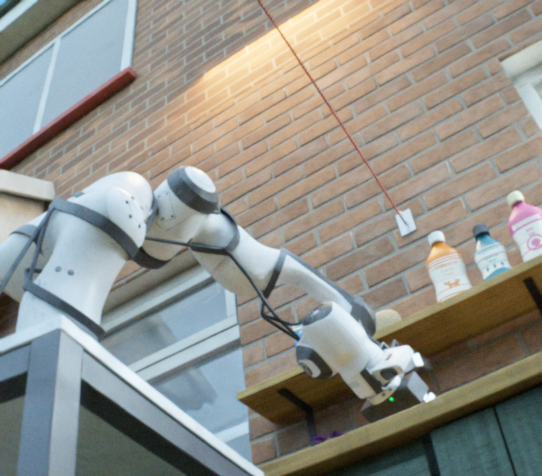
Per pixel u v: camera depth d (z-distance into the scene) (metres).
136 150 2.995
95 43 3.964
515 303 1.498
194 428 0.738
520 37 2.038
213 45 3.133
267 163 2.408
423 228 1.855
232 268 1.310
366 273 1.885
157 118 3.047
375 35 2.467
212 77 2.969
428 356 1.617
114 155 3.088
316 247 2.053
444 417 0.923
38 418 0.524
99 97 3.465
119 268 0.963
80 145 3.355
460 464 0.884
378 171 2.076
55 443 0.510
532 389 0.884
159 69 3.315
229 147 2.596
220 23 3.220
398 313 1.752
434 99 2.105
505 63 2.047
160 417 0.682
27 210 3.089
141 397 0.663
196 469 0.733
